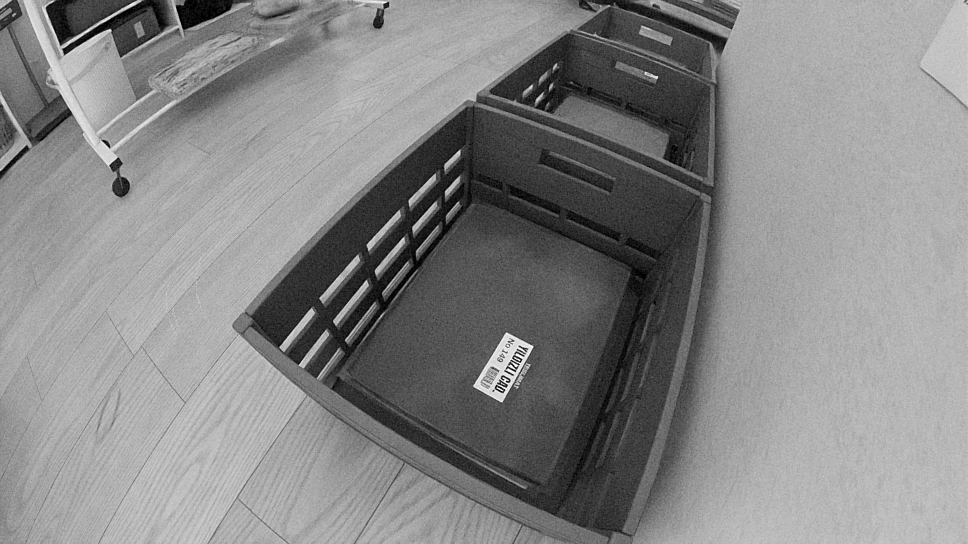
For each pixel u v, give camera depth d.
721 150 0.639
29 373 0.382
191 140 0.867
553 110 0.990
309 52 1.235
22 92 0.798
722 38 2.111
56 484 0.292
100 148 0.659
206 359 0.517
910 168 0.129
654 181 0.488
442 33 1.386
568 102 0.851
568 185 0.571
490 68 1.193
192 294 0.583
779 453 0.173
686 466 0.281
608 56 0.806
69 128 0.943
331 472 0.455
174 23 1.431
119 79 0.891
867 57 0.184
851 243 0.179
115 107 0.919
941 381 0.079
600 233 0.622
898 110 0.143
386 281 0.550
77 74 0.684
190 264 0.621
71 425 0.369
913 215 0.123
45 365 0.409
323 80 1.083
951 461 0.059
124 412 0.423
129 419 0.419
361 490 0.447
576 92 0.924
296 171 0.804
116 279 0.569
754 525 0.156
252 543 0.368
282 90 1.041
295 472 0.445
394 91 1.049
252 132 0.893
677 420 0.353
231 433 0.457
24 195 0.676
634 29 1.099
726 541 0.171
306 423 0.490
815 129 0.269
